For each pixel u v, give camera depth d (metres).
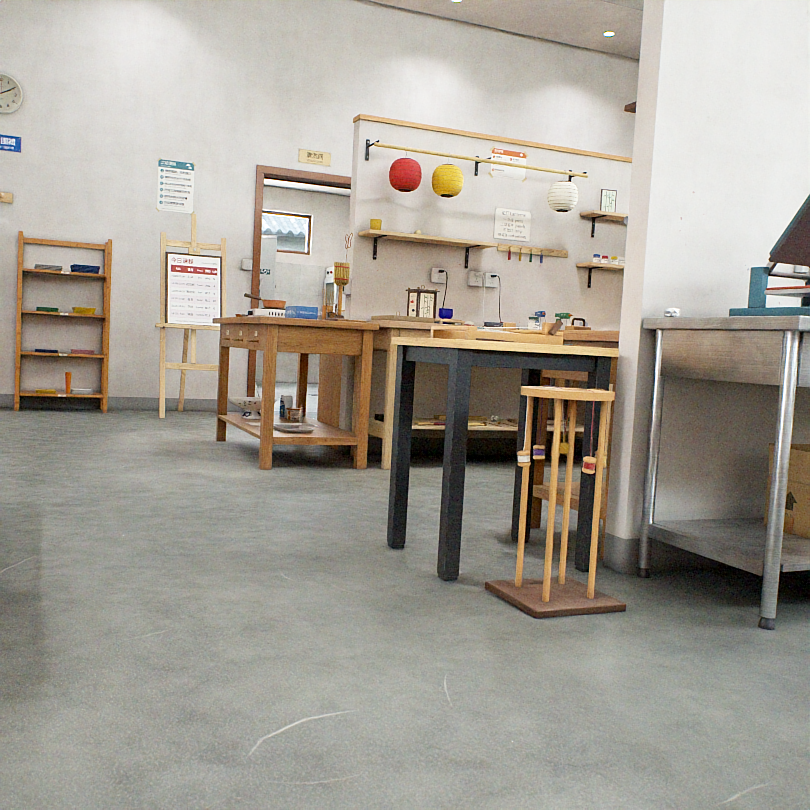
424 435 5.405
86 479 3.883
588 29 8.123
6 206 6.868
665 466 2.757
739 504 2.889
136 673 1.721
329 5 7.714
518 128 8.539
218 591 2.301
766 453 2.915
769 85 2.782
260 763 1.386
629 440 2.708
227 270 7.575
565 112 8.726
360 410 4.624
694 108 2.678
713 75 2.694
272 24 7.537
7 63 6.782
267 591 2.325
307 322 4.444
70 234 7.065
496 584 2.438
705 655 2.010
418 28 8.052
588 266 5.671
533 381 3.041
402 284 5.260
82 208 7.082
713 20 2.676
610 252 5.812
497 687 1.751
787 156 2.836
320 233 13.216
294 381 13.264
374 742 1.480
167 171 7.310
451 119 8.258
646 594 2.501
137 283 7.298
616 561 2.754
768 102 2.787
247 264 7.602
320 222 13.201
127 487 3.742
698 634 2.162
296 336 4.472
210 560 2.611
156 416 6.924
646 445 2.721
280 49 7.583
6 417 6.245
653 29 2.646
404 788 1.332
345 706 1.620
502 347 2.511
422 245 5.287
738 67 2.728
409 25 8.016
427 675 1.795
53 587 2.256
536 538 3.171
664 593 2.523
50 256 7.022
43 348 7.063
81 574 2.388
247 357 7.710
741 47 2.726
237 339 4.900
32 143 6.899
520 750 1.481
